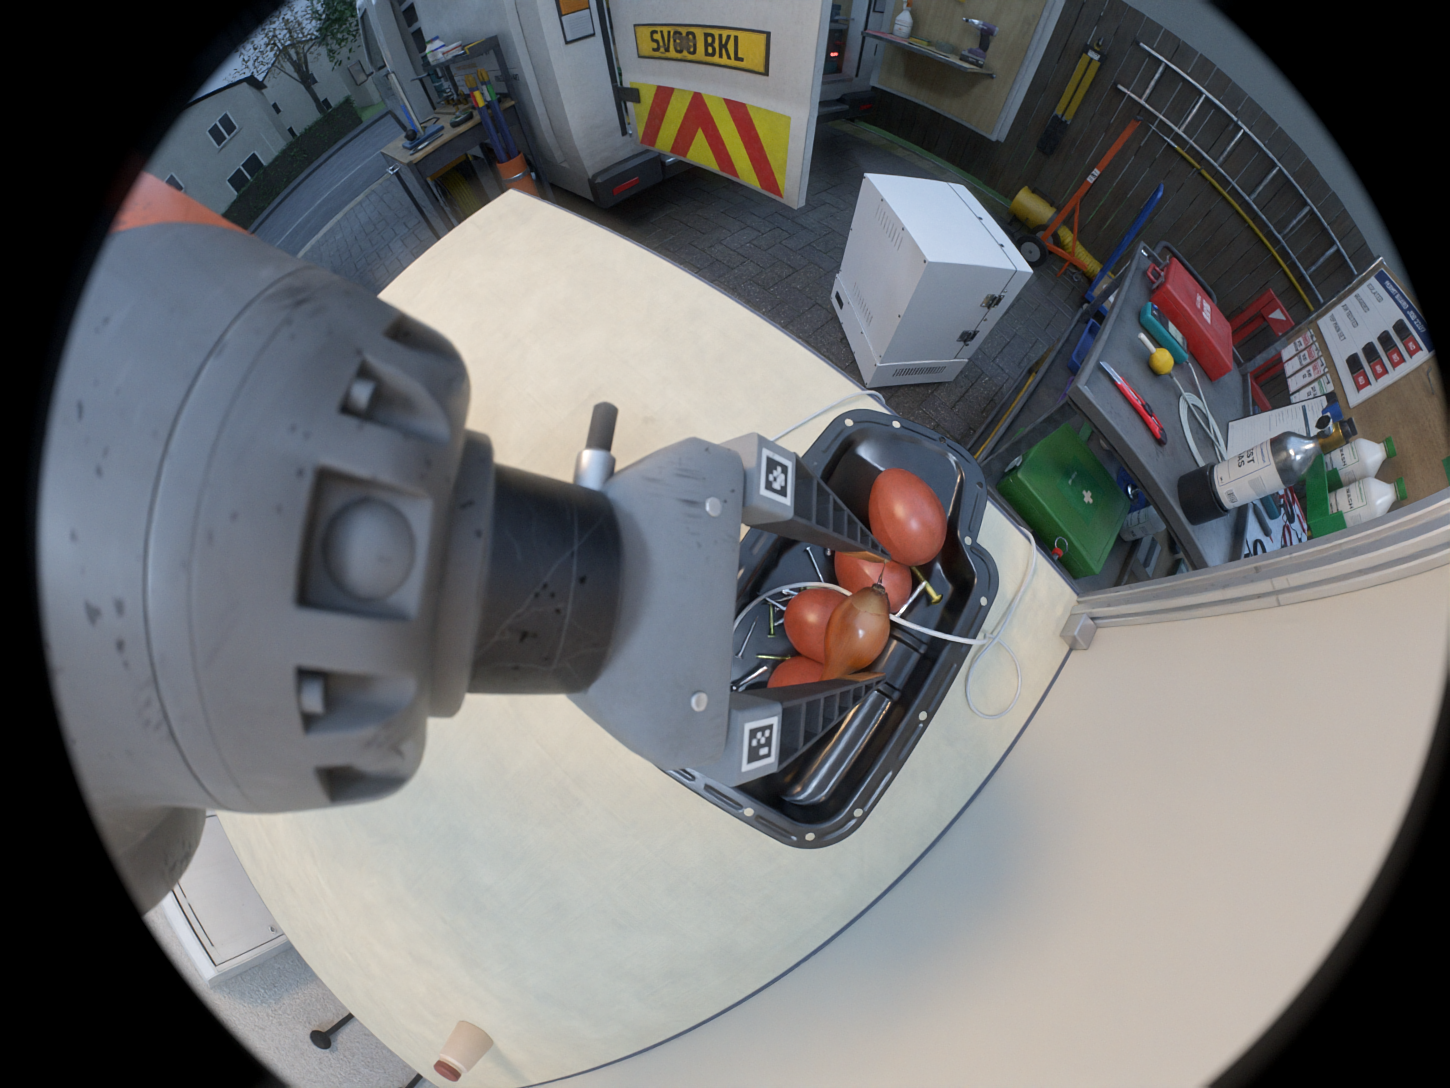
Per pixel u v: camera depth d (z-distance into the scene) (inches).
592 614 2.96
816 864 12.24
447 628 2.03
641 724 3.68
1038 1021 3.30
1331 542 2.96
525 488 2.87
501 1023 8.97
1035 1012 3.60
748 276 60.95
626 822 12.51
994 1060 2.97
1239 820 3.09
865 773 10.47
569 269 17.94
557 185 52.99
